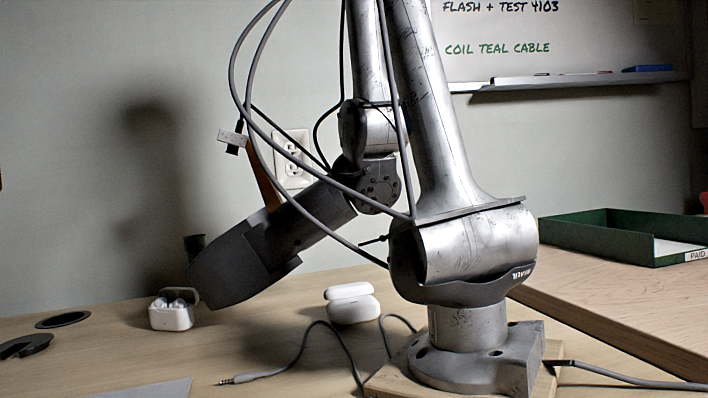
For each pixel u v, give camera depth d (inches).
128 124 29.09
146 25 29.03
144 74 29.17
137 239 29.60
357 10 18.21
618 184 39.20
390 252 13.23
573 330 16.66
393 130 18.22
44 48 27.62
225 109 30.57
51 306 28.50
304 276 29.33
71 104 28.18
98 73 28.48
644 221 30.80
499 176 36.15
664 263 23.48
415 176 34.32
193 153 30.20
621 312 17.90
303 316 21.34
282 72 31.40
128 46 28.83
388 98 18.34
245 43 30.66
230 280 19.31
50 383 16.23
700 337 14.92
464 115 35.08
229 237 19.19
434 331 13.56
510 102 36.04
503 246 12.84
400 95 14.72
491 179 35.98
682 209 41.25
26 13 27.25
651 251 23.35
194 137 30.17
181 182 30.11
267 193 21.06
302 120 31.93
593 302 19.36
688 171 41.20
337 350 17.00
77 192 28.54
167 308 20.74
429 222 12.00
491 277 14.78
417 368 13.26
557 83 33.77
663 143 40.26
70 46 27.98
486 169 35.82
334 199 19.42
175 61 29.60
